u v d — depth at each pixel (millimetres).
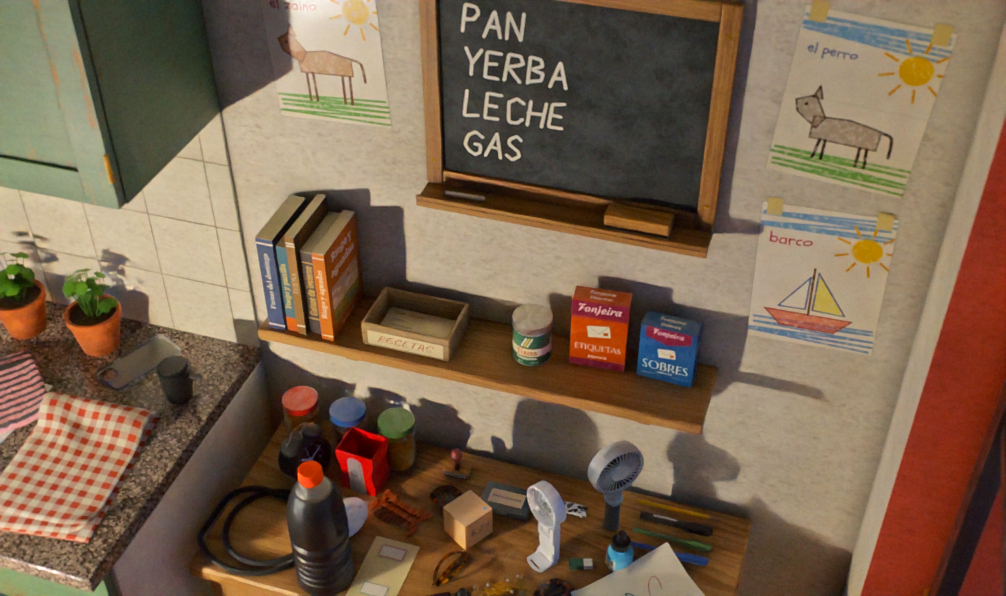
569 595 2173
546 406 2336
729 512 2358
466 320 2202
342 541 2126
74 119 1800
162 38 1909
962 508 1754
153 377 2411
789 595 2452
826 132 1793
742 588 2484
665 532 2299
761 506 2320
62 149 1858
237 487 2510
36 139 1863
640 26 1770
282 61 2025
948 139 1740
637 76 1822
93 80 1759
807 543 2343
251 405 2499
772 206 1900
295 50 2003
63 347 2483
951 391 1703
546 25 1817
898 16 1653
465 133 1985
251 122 2130
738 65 1772
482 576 2218
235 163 2201
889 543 1924
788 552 2375
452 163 2031
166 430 2293
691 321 2049
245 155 2182
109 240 2423
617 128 1889
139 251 2415
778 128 1813
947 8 1626
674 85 1811
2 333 2519
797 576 2409
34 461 2220
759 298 2018
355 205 2173
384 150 2075
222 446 2404
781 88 1773
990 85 1635
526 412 2364
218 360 2451
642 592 2188
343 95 2029
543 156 1965
